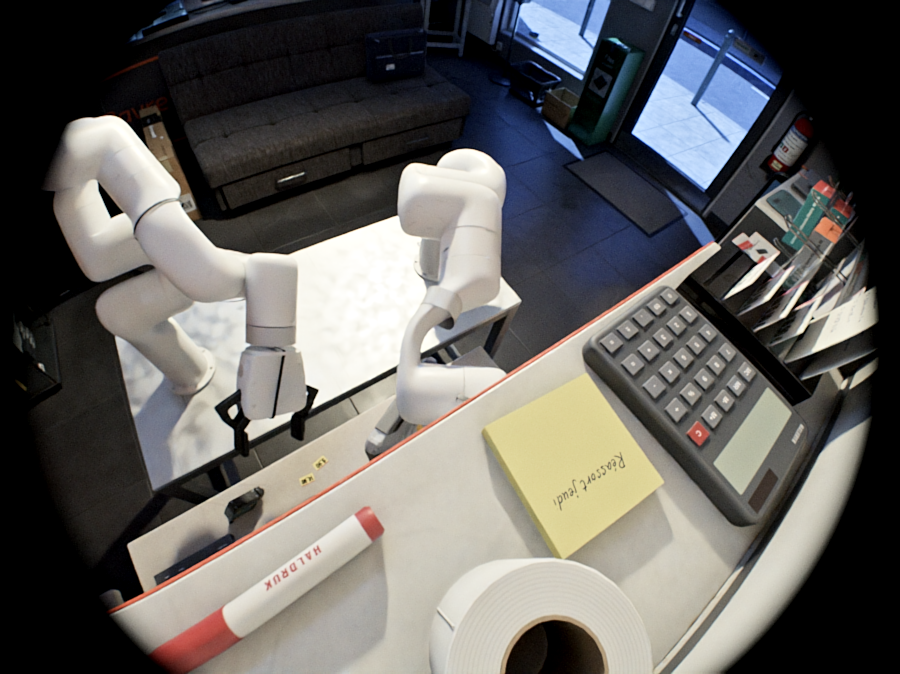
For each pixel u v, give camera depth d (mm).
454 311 466
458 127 2624
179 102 1952
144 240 441
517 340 1985
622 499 195
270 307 528
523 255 2313
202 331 928
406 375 435
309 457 708
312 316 990
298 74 2247
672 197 2874
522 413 214
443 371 445
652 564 188
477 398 227
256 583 164
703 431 212
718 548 194
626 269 2365
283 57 2143
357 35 2300
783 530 184
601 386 240
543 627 168
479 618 121
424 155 2724
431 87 2495
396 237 1172
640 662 117
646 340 243
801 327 235
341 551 163
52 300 1674
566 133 3154
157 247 439
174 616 150
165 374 782
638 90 2752
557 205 2608
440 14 3935
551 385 237
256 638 152
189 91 1950
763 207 1367
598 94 2756
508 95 3393
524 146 2952
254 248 2094
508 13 3399
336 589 167
